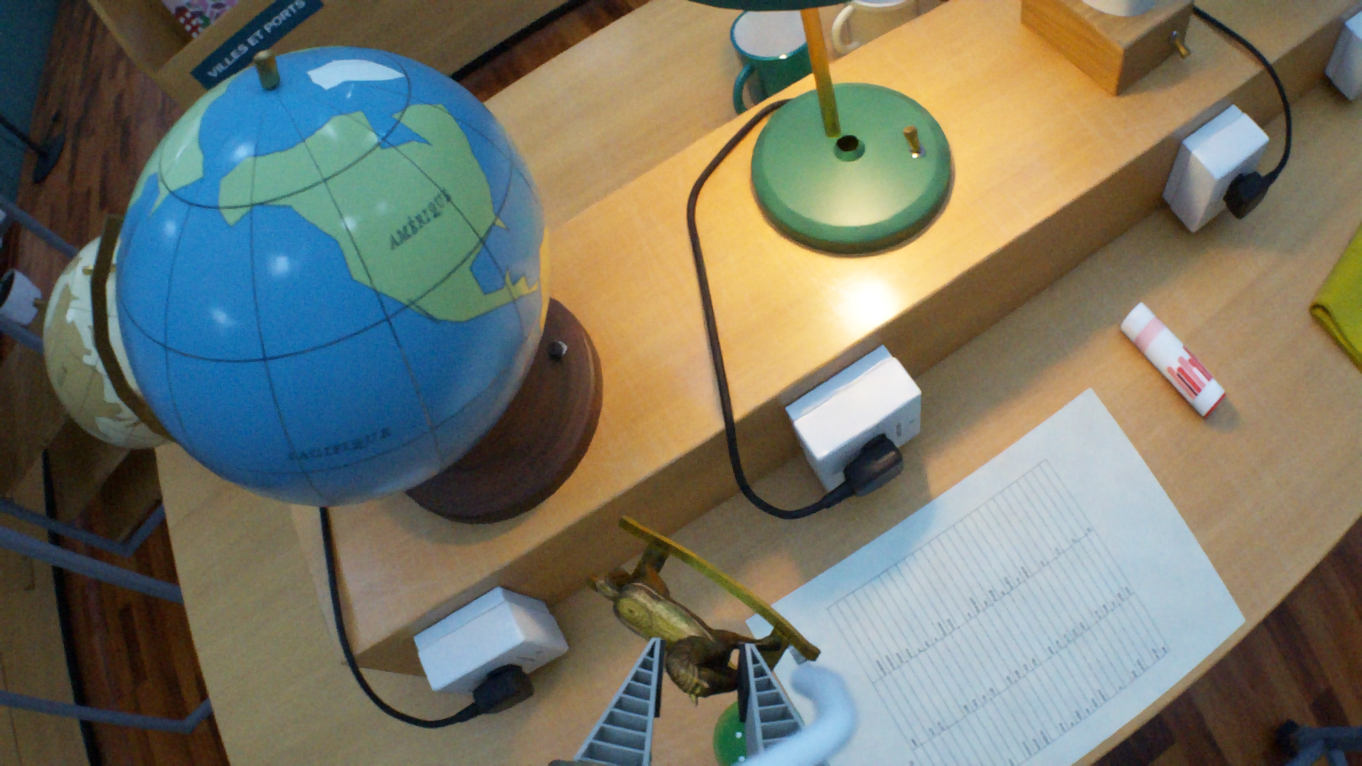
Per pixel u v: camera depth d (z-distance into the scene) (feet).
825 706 0.282
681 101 2.726
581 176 2.717
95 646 5.927
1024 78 1.915
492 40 6.669
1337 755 2.766
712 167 2.037
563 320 1.940
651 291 1.971
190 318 0.998
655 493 1.898
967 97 1.938
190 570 2.604
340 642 1.823
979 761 1.759
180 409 1.077
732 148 2.053
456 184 1.138
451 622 1.886
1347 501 1.660
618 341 1.946
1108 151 1.778
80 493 5.470
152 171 1.051
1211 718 3.623
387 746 2.171
